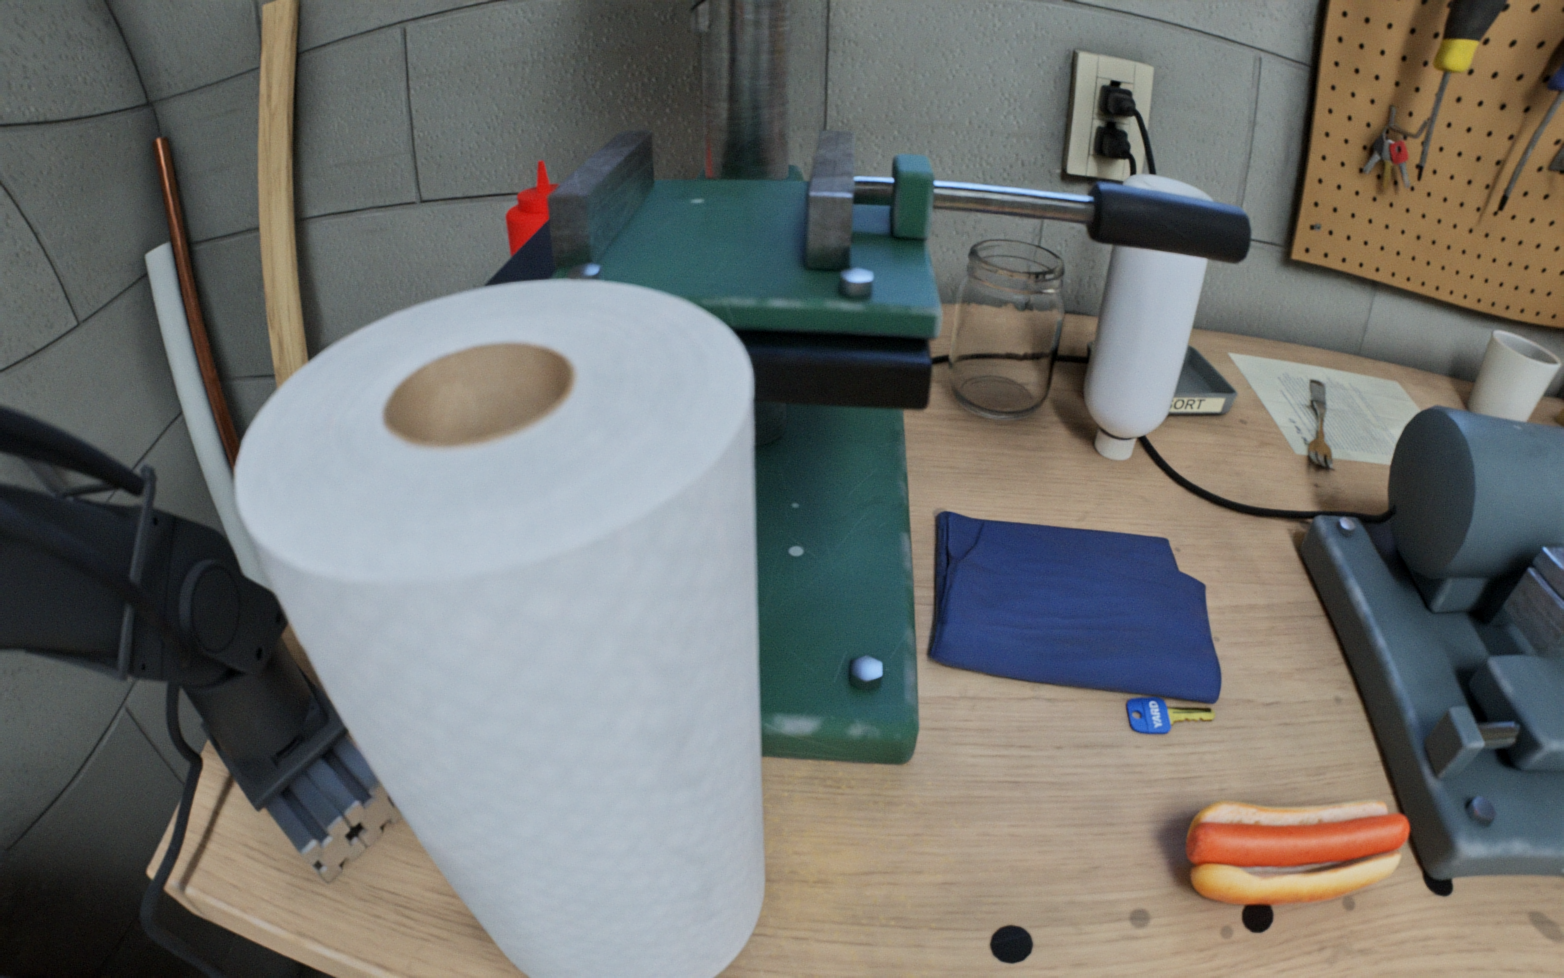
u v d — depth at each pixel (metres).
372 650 0.139
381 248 0.762
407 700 0.148
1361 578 0.406
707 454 0.157
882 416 0.542
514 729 0.155
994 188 0.296
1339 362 0.709
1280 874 0.272
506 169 0.707
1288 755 0.353
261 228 0.674
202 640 0.231
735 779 0.222
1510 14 0.473
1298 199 0.643
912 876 0.320
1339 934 0.266
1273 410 0.622
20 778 0.539
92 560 0.147
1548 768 0.273
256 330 0.829
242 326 0.825
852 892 0.314
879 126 0.663
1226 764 0.354
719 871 0.237
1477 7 0.422
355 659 0.143
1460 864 0.261
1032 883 0.314
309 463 0.155
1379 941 0.258
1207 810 0.298
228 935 0.814
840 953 0.292
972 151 0.669
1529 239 0.582
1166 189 0.454
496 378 0.199
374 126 0.676
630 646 0.157
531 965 0.252
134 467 0.721
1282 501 0.522
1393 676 0.346
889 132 0.666
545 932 0.219
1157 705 0.384
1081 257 0.718
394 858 0.313
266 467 0.154
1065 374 0.654
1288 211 0.653
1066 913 0.301
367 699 0.152
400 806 0.195
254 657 0.265
